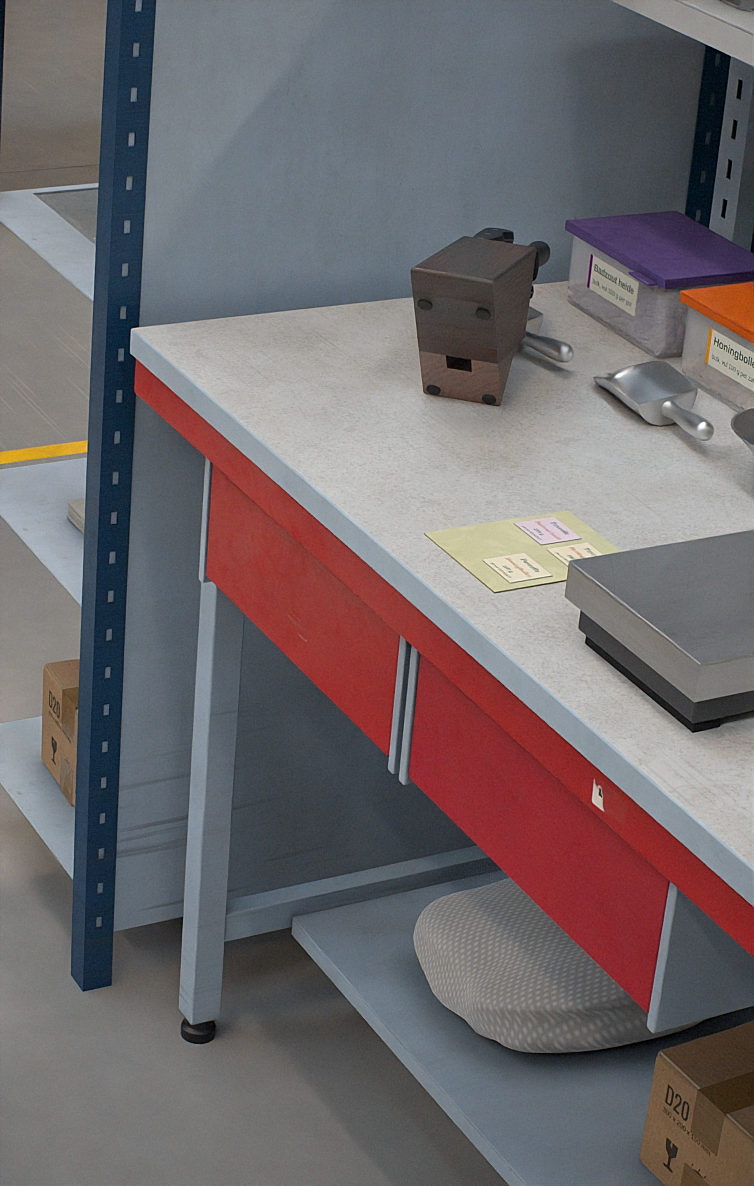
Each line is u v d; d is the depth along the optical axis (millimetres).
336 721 3323
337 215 3010
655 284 2893
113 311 2918
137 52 2800
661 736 2149
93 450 3007
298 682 3267
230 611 2974
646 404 2735
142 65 2807
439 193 3065
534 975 2962
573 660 2258
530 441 2687
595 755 2152
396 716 2524
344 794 3380
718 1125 2681
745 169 3140
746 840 2010
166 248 2920
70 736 3403
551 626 2313
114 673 3124
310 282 3031
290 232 2989
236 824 3314
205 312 2979
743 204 3161
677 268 2917
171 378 2805
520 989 2946
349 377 2804
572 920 2288
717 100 3202
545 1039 2945
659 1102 2772
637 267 2923
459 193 3079
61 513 3342
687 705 2148
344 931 3191
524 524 2495
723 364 2811
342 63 2929
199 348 2845
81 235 3152
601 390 2833
